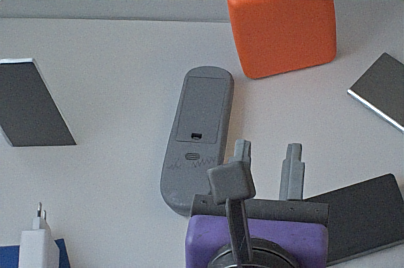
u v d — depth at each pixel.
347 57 1.068
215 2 1.079
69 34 1.135
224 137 1.017
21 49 1.135
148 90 1.085
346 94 1.047
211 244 0.704
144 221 1.014
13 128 1.041
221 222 0.716
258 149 1.033
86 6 1.118
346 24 1.087
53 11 1.135
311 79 1.062
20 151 1.073
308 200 0.982
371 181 0.982
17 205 1.043
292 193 0.755
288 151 0.795
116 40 1.121
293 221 0.721
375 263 0.957
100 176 1.045
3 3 1.134
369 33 1.078
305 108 1.047
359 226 0.962
